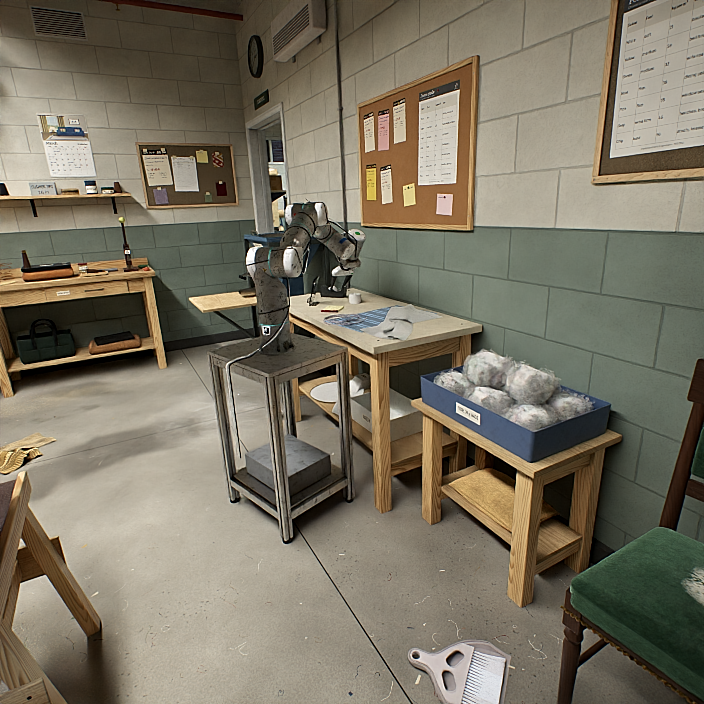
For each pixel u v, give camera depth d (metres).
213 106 4.249
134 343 4.007
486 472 1.882
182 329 4.616
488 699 1.265
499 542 1.864
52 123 3.721
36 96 3.636
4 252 3.785
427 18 2.007
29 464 2.603
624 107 1.349
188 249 4.455
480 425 1.554
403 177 2.343
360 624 1.527
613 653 1.395
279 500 1.851
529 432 1.362
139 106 3.977
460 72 1.879
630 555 1.135
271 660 1.418
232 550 1.882
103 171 3.970
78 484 2.389
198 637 1.505
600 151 1.429
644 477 1.510
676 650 0.915
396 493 2.205
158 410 3.239
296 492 1.979
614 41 1.341
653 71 1.266
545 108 1.585
